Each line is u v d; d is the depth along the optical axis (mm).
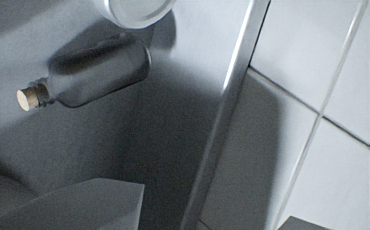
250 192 504
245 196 509
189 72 497
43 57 456
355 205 435
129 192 147
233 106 492
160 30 512
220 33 466
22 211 121
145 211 572
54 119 496
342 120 430
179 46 500
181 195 532
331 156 442
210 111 488
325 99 440
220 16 463
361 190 429
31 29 436
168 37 507
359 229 437
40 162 511
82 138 530
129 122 562
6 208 434
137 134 560
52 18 443
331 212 451
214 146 504
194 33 485
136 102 554
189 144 513
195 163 512
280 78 461
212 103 485
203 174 515
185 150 518
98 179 154
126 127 563
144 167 561
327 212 453
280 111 467
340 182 441
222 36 465
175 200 539
